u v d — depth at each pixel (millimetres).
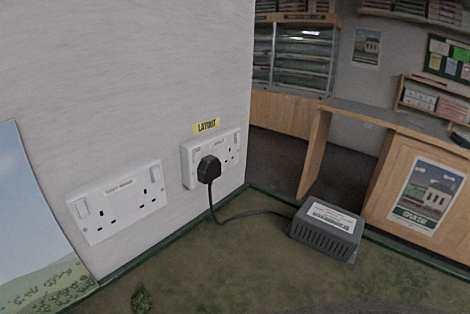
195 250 392
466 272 870
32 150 179
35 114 171
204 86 356
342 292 296
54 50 163
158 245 385
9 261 163
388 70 2189
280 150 2825
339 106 1357
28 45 139
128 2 201
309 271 344
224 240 418
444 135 979
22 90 151
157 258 369
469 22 1087
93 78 210
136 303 269
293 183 2101
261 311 280
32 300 192
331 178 2191
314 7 2215
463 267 897
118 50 220
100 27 191
